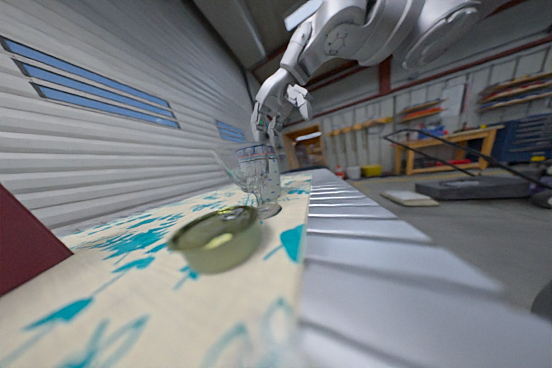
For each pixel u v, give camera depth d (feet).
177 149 2.215
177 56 2.592
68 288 0.298
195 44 3.102
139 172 1.697
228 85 4.164
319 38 0.478
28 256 0.370
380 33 0.461
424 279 0.194
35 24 1.208
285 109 0.785
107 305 0.235
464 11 0.402
